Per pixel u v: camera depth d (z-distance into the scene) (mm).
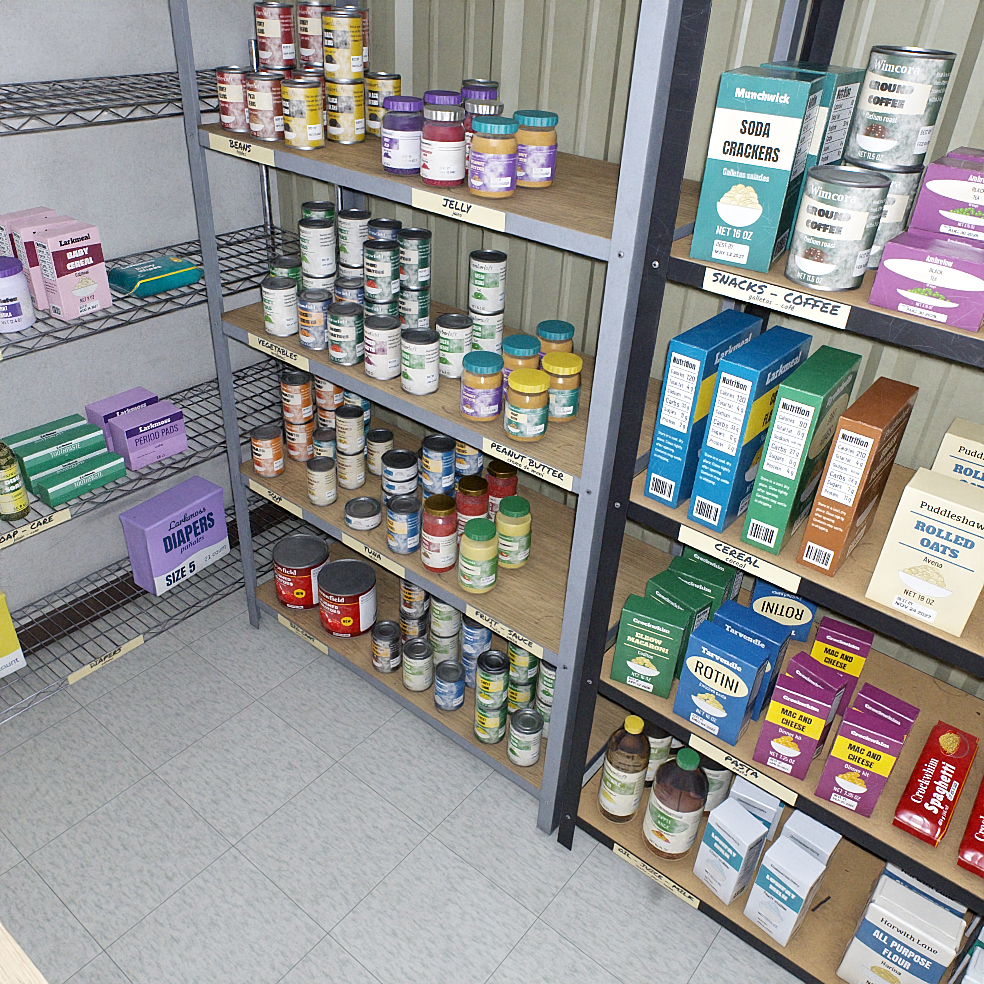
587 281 1892
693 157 1633
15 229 1732
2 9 1735
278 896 1805
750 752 1520
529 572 1916
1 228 1770
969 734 1565
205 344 2423
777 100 1064
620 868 1904
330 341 1791
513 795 2050
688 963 1734
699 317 1757
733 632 1530
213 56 2122
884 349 1525
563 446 1569
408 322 1934
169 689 2270
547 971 1705
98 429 2001
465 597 1832
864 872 1795
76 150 1950
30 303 1720
